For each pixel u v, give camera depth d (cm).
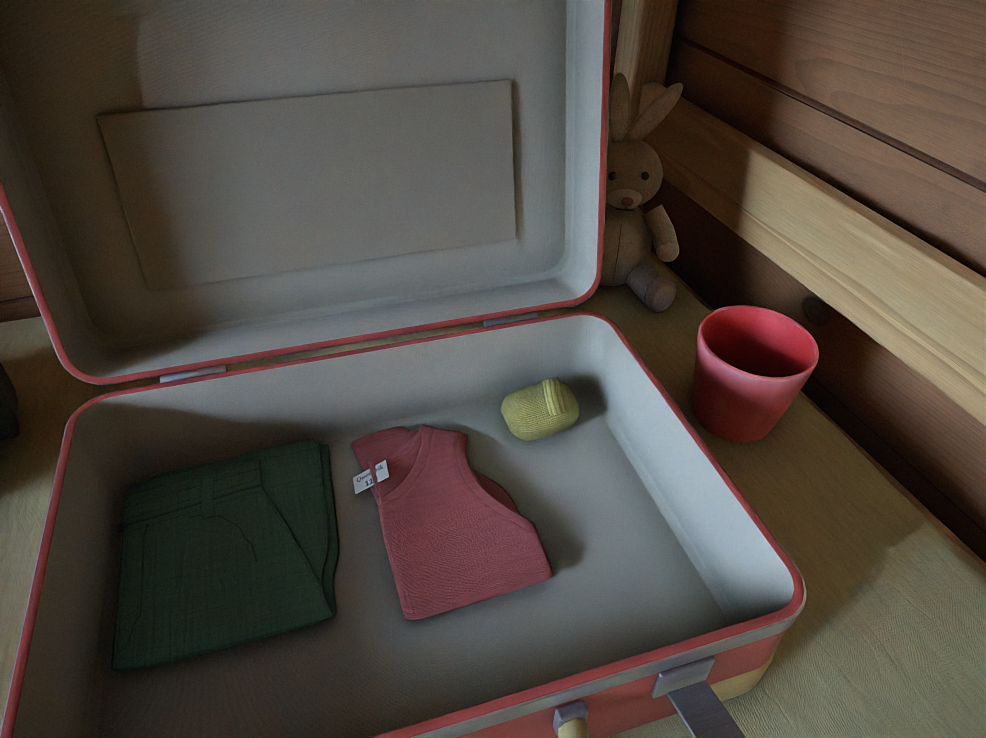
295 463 59.5
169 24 49.5
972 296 55.6
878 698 46.9
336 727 43.7
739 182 78.6
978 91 56.8
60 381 69.3
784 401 60.5
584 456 61.9
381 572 52.4
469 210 62.1
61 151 51.0
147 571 50.8
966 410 58.4
